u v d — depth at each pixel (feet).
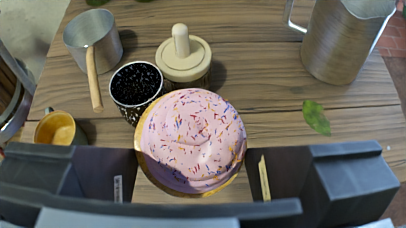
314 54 1.433
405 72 4.804
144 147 0.464
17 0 2.322
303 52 1.556
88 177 0.251
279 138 1.363
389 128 1.355
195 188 0.458
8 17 2.499
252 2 1.908
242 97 1.493
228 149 0.429
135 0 1.936
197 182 0.443
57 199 0.165
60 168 0.208
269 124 1.405
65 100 1.523
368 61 1.613
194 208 0.169
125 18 1.865
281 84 1.530
